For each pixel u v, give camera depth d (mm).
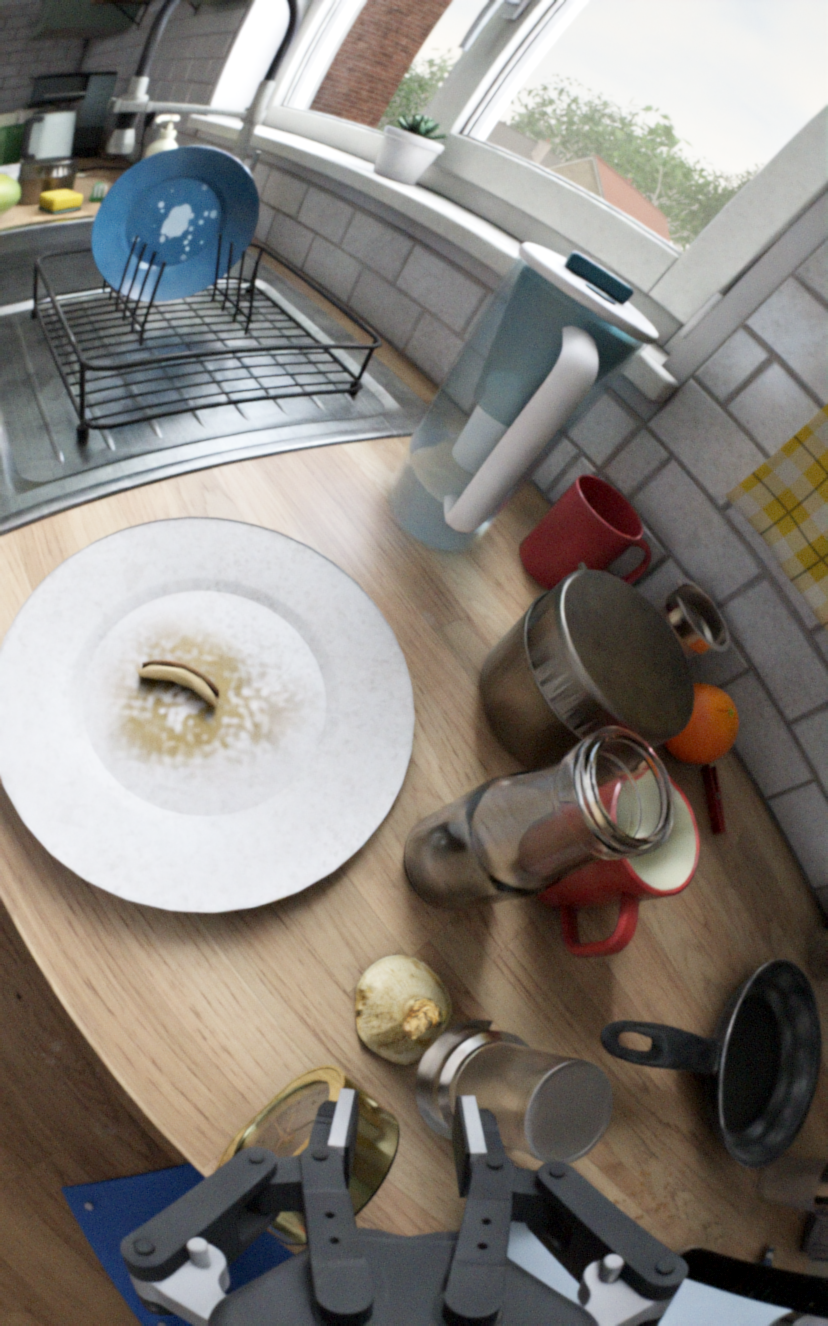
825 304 245
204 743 272
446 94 350
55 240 454
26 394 304
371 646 336
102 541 270
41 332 336
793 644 425
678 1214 266
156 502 323
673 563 484
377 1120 178
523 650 331
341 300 586
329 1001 250
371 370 521
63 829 207
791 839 509
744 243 308
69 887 212
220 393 376
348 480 420
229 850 248
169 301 440
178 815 249
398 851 305
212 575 310
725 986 383
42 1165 583
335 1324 52
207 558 310
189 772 262
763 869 475
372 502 421
